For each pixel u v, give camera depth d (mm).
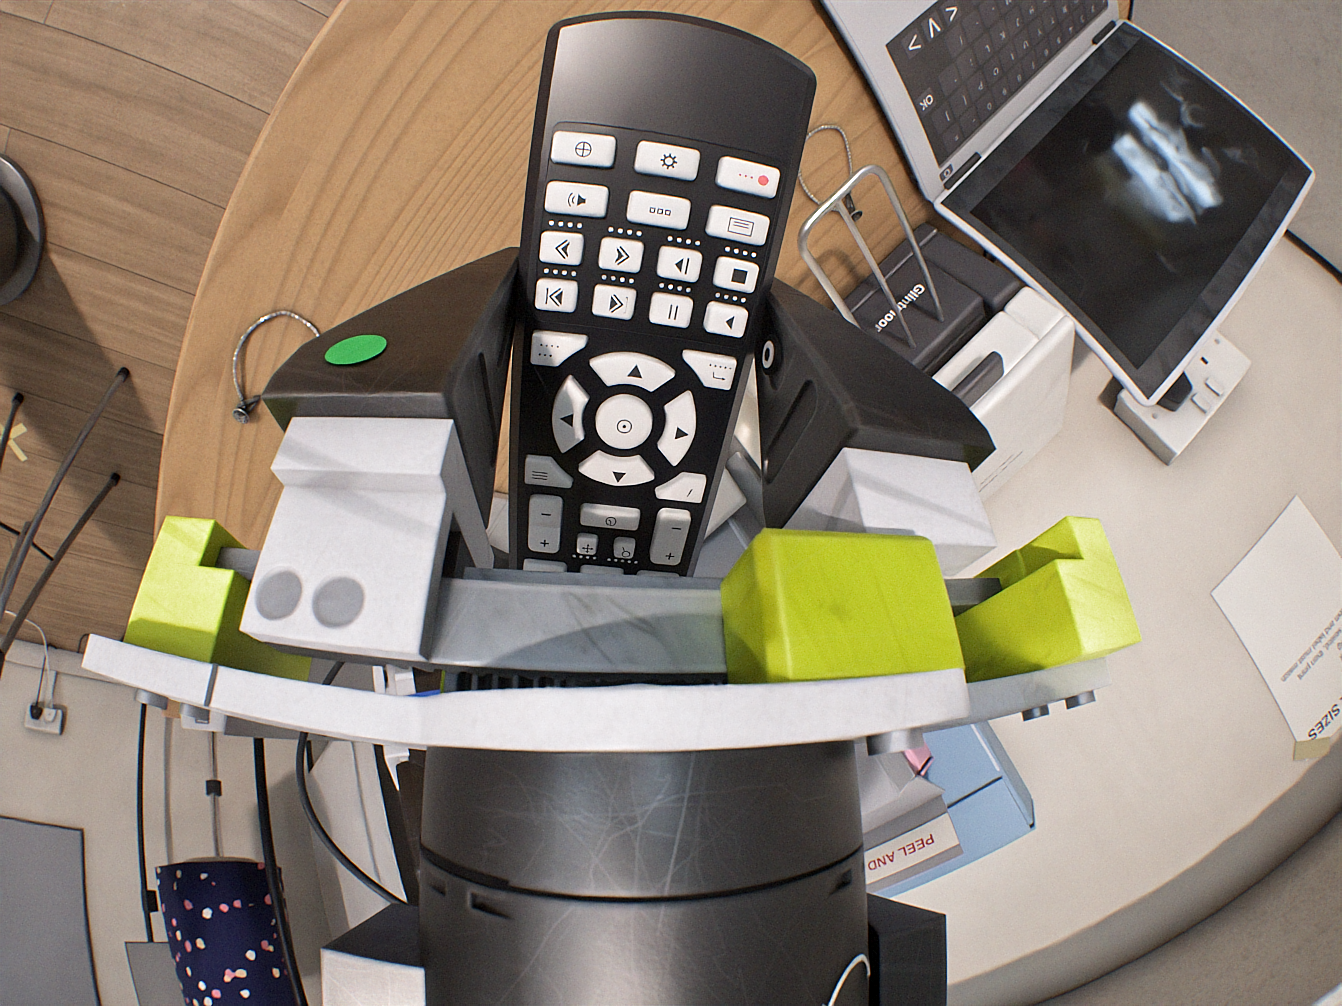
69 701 933
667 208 77
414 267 224
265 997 521
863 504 57
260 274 186
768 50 61
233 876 657
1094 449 374
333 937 1063
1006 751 372
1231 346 246
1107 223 217
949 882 362
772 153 73
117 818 857
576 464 110
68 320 510
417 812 215
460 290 73
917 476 61
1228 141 137
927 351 296
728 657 52
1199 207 170
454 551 61
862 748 252
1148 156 185
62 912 491
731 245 83
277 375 51
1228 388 249
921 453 62
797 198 272
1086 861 278
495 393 79
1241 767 199
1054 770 334
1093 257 228
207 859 680
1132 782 275
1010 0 160
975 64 201
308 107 141
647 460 110
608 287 86
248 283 186
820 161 255
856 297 340
